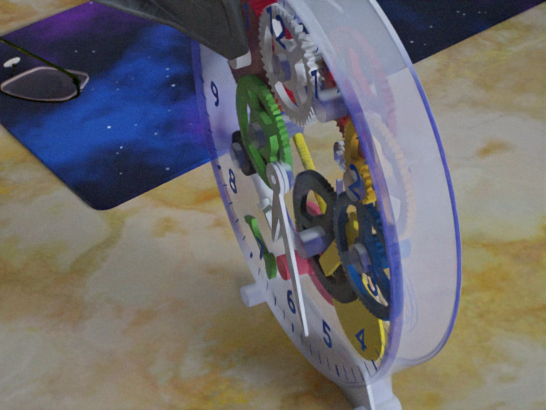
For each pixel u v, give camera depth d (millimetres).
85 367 527
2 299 567
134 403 508
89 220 613
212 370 522
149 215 614
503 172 627
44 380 522
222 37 448
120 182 633
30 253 594
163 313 553
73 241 600
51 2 814
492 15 758
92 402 510
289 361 524
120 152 656
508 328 532
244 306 554
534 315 538
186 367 524
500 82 698
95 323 550
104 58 740
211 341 537
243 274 573
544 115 668
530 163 632
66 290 570
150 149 657
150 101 696
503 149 643
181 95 700
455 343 526
